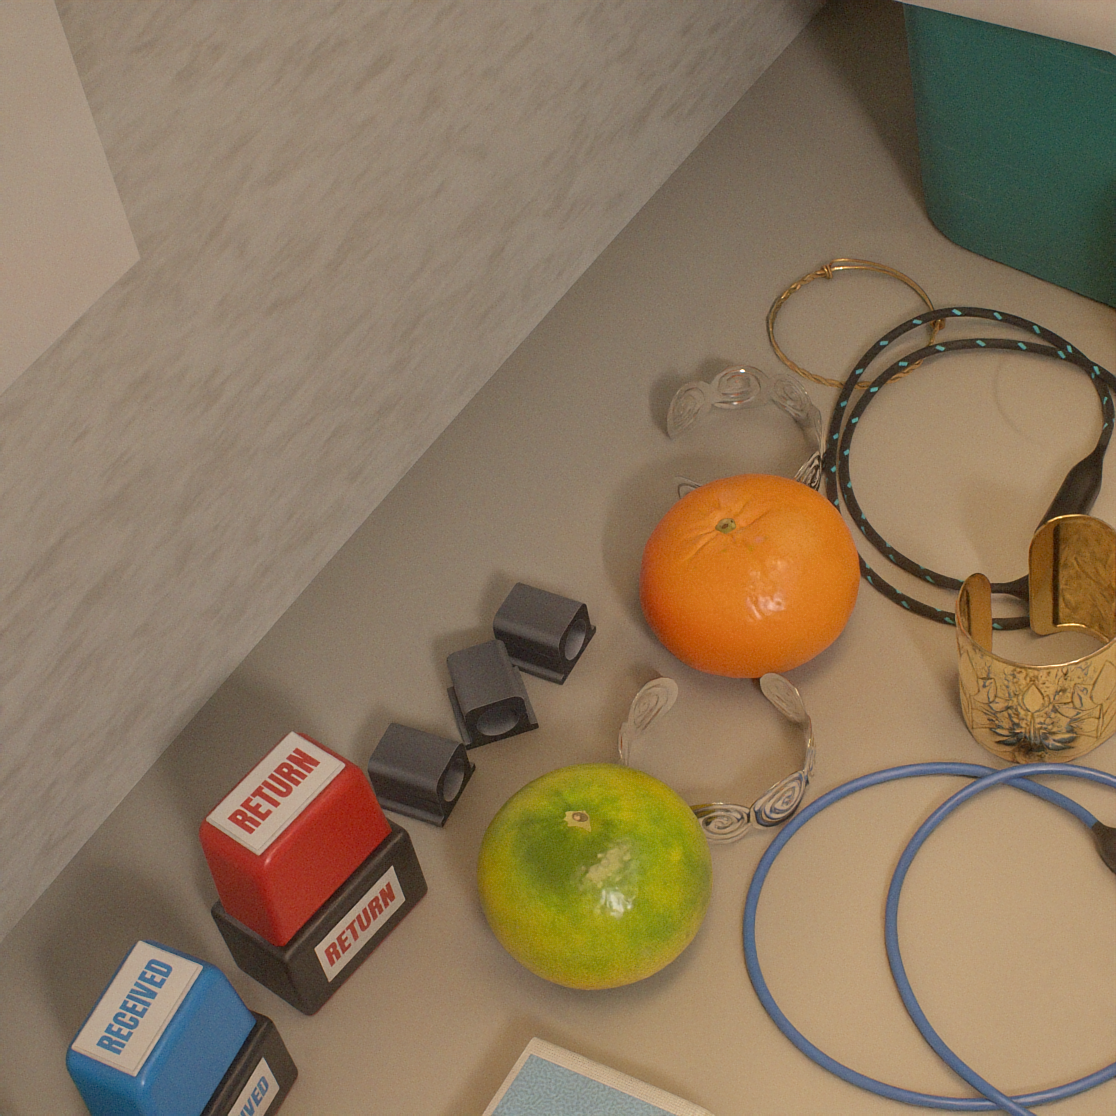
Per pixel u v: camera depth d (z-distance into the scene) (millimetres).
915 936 693
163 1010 621
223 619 781
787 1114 661
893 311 865
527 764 755
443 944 715
